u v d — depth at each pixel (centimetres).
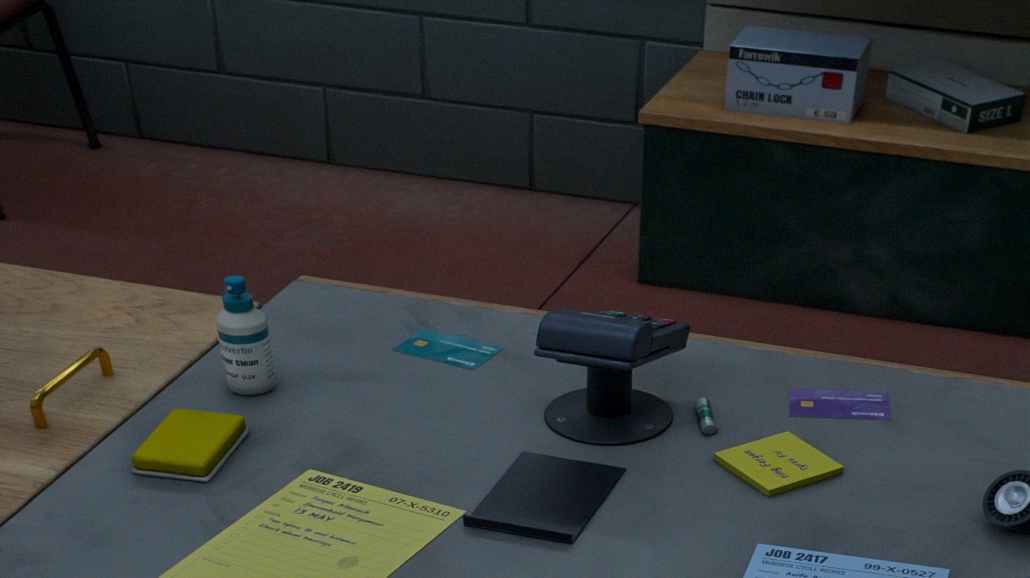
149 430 162.7
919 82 332.0
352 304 182.8
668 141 338.3
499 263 371.0
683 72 350.3
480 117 389.2
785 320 353.0
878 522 152.6
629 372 160.8
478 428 163.8
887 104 338.6
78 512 152.0
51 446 160.3
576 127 384.3
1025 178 323.2
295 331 178.0
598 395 161.9
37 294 183.5
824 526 152.0
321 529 150.4
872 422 165.7
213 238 378.4
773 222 345.0
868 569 147.0
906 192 332.1
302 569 145.8
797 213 342.0
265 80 398.2
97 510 152.3
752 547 149.4
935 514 153.7
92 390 168.3
